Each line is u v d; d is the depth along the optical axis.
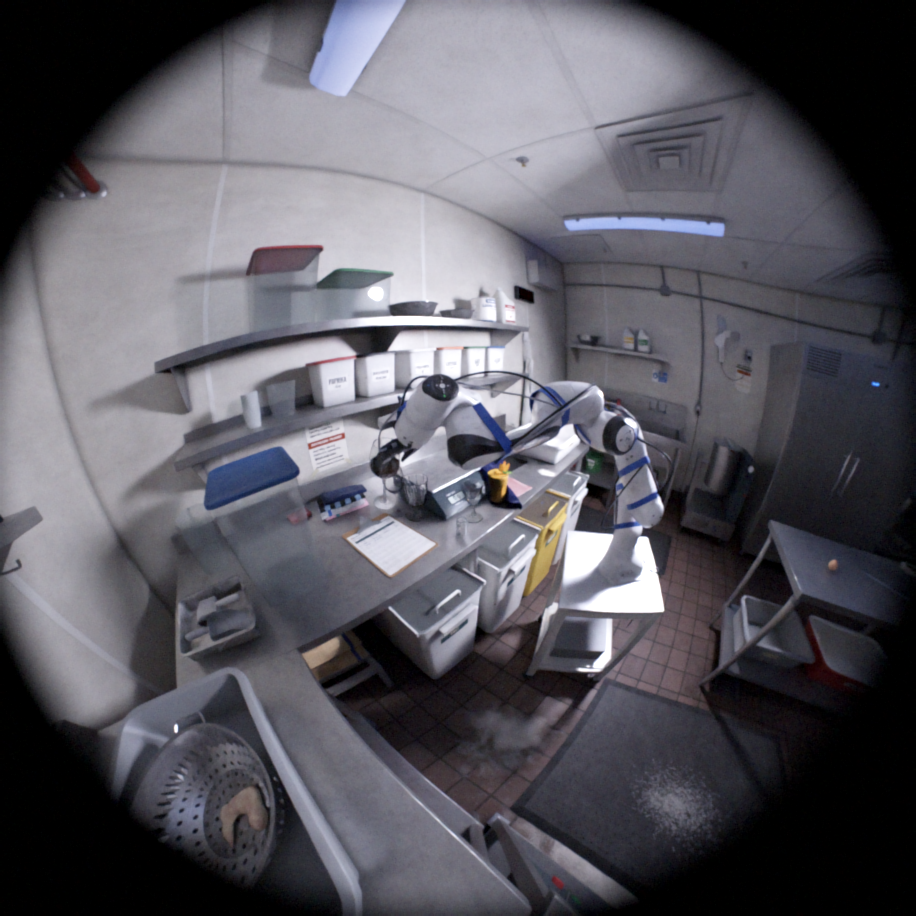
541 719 0.779
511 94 0.292
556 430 0.577
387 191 0.985
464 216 1.424
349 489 1.213
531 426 0.573
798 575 0.304
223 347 0.582
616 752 0.458
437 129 0.517
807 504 0.679
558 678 1.010
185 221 0.362
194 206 0.354
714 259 1.022
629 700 0.715
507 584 1.180
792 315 0.732
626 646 0.739
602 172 0.667
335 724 0.306
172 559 0.667
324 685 0.955
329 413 0.949
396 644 1.179
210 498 0.453
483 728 0.777
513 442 0.538
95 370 0.288
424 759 0.601
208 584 0.598
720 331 1.418
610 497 2.460
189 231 0.401
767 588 0.848
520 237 1.912
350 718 0.633
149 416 0.546
